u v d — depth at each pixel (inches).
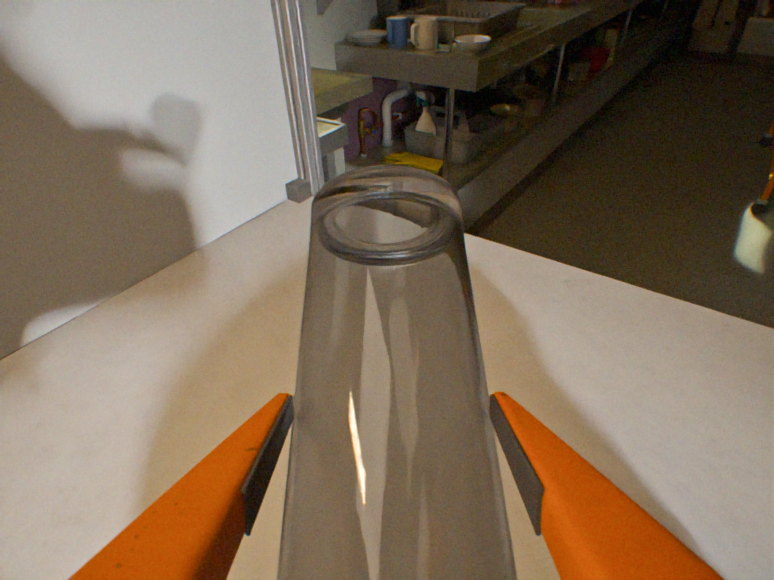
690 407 21.61
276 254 32.95
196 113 30.26
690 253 88.20
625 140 132.67
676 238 92.38
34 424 22.20
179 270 31.83
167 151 29.52
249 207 36.48
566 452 4.60
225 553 3.70
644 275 83.41
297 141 37.45
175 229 31.84
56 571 17.02
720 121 141.68
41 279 26.06
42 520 18.53
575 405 21.93
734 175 113.01
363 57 72.85
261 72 33.23
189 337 26.56
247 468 4.44
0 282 24.49
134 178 28.39
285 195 39.21
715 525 17.46
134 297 29.66
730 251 88.24
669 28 192.50
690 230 94.48
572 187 111.14
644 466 19.41
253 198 36.50
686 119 144.06
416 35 68.61
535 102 99.71
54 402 23.21
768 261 85.34
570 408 21.81
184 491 4.06
